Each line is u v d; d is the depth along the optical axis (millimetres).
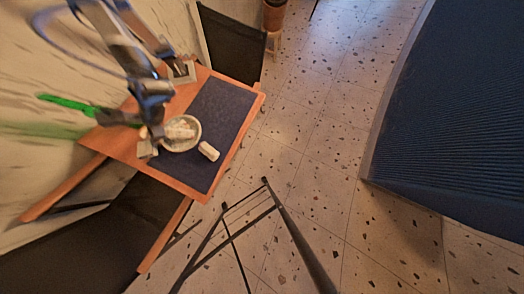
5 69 455
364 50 1703
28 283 567
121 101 662
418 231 1153
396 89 1385
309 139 1367
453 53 1148
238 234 516
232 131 612
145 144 567
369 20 1832
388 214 1177
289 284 1041
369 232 1138
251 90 684
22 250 622
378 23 1812
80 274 595
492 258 1134
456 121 885
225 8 1012
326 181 1245
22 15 444
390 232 1143
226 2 1001
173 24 724
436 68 1176
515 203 652
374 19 1833
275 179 1249
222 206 1121
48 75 497
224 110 645
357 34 1777
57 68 502
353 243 1114
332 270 1067
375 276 1069
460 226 1176
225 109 646
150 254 561
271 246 1098
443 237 1151
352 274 1066
